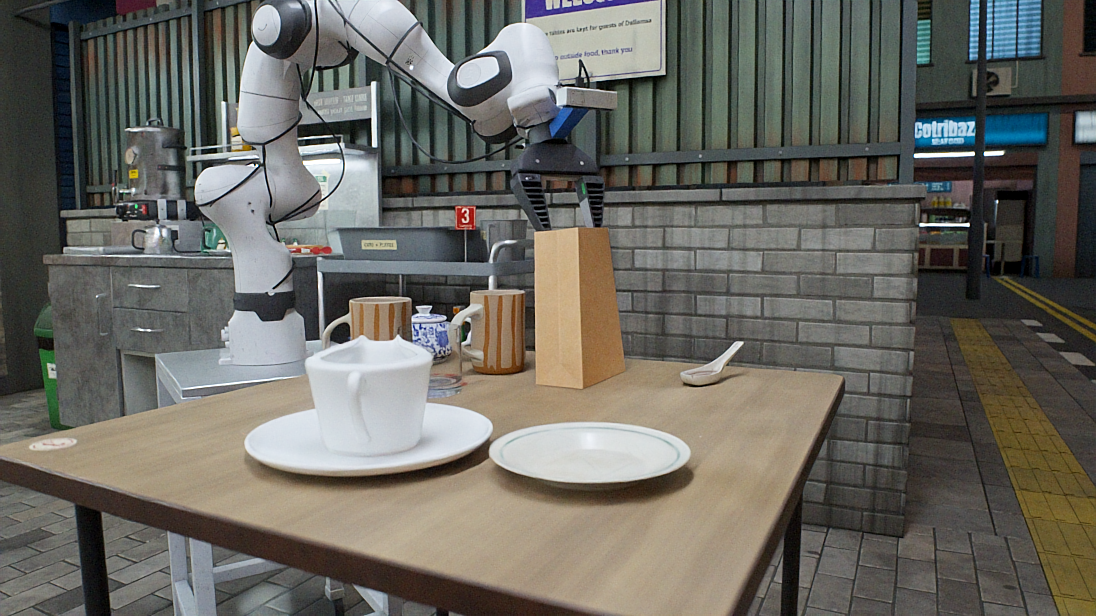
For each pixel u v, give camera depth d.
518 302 1.115
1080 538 2.250
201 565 1.254
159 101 3.817
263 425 0.749
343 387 0.673
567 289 1.006
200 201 1.363
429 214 2.965
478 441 0.692
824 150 2.374
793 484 0.631
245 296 1.425
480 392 0.996
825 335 2.337
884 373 2.271
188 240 3.282
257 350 1.429
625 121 2.679
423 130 3.073
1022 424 3.612
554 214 2.721
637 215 2.578
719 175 2.547
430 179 3.081
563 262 1.006
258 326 1.431
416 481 0.642
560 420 0.848
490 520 0.555
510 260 2.366
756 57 2.465
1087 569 2.031
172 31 3.706
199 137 3.600
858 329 2.292
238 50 3.534
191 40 3.669
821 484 2.383
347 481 0.641
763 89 2.476
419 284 3.022
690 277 2.514
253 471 0.666
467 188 3.007
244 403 0.932
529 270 2.344
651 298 2.584
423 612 1.872
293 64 1.361
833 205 2.292
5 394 4.329
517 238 2.365
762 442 0.754
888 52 2.275
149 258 2.766
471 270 2.189
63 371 3.122
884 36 2.275
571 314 1.007
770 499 0.593
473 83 1.152
